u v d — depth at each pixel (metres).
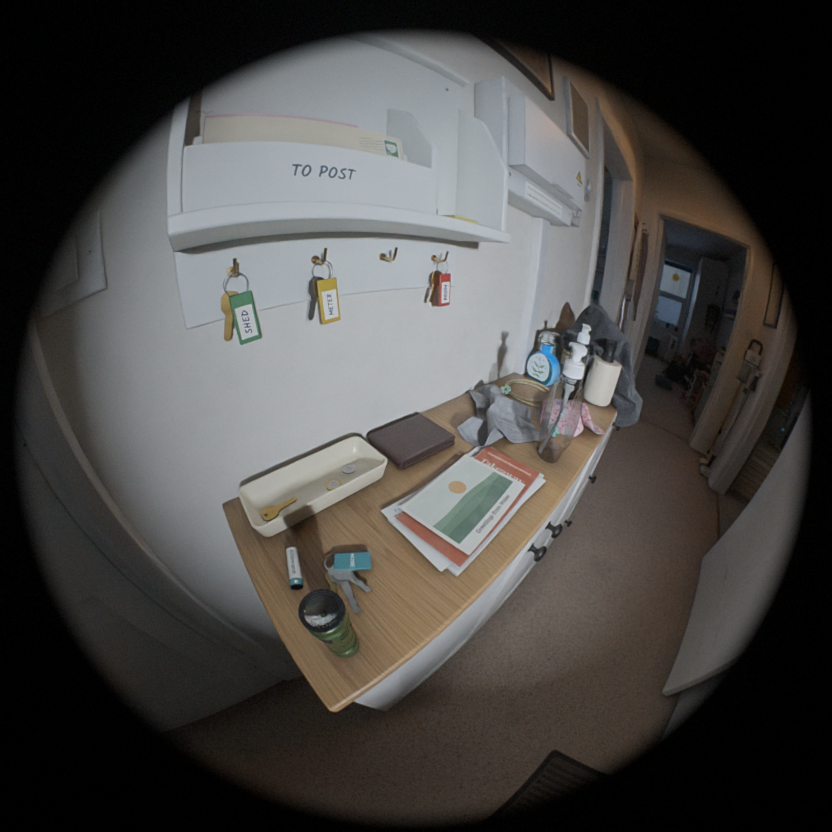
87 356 0.158
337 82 0.163
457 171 0.339
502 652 0.822
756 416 1.030
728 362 1.419
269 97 0.137
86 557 0.195
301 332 0.333
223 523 0.357
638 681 0.591
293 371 0.350
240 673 0.519
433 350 0.515
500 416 0.521
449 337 0.529
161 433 0.252
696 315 3.236
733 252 2.004
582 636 0.825
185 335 0.234
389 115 0.223
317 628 0.146
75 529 0.180
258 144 0.123
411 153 0.237
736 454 1.220
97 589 0.210
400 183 0.218
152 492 0.262
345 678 0.183
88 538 0.197
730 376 1.441
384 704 0.437
